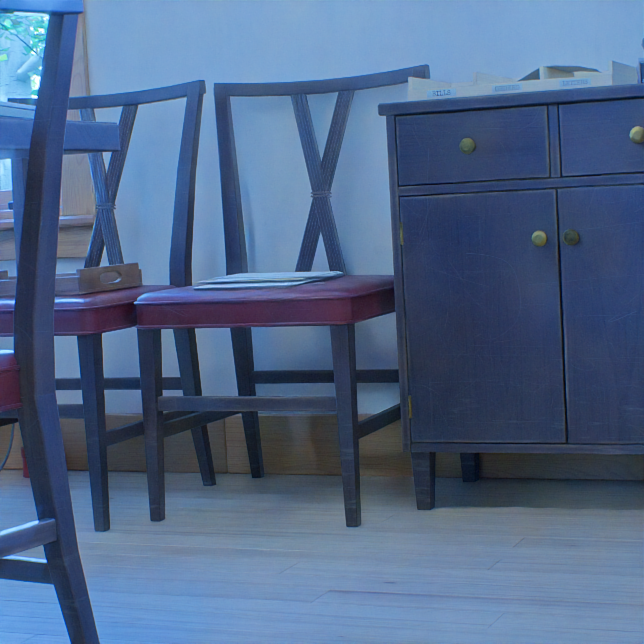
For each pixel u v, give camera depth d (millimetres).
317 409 2997
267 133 3560
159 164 3672
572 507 3062
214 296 3043
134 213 3709
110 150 2275
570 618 2276
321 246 3534
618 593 2400
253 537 2947
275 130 3551
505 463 3395
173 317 3077
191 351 3427
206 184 3630
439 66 3391
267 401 3035
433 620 2306
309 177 3441
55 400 1961
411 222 3041
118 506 3328
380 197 3470
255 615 2389
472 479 3383
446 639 2204
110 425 3765
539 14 3297
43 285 1932
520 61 3322
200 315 3054
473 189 2988
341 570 2648
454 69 3378
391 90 3437
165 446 3713
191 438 3684
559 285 2942
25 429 1945
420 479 3104
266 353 3611
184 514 3203
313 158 3441
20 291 1932
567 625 2241
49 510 1942
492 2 3333
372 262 3491
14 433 3872
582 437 2950
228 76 3584
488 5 3337
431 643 2188
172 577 2663
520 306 2973
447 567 2628
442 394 3049
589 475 3327
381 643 2201
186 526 3081
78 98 3559
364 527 2983
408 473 3483
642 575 2501
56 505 1941
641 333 2890
